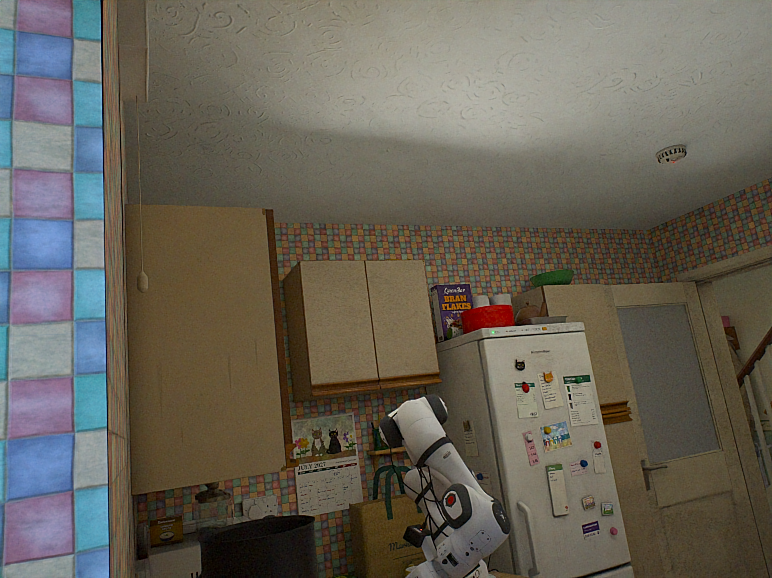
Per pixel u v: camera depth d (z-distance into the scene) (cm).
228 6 133.5
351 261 252.9
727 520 311.3
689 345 335.2
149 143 189.7
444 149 222.2
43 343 34.0
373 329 248.8
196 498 177.4
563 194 290.3
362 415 270.2
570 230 352.3
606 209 324.1
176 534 166.3
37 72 37.8
